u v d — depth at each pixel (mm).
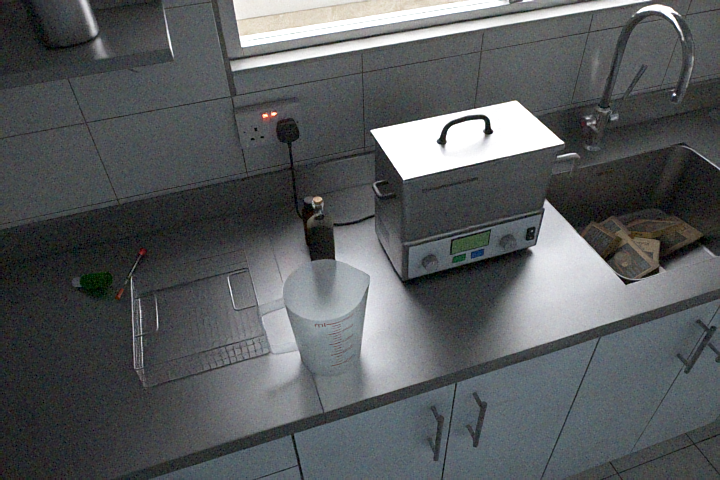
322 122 1321
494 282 1187
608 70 1498
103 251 1299
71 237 1282
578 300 1142
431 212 1073
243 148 1257
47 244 1274
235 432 950
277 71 1205
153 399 1002
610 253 1389
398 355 1056
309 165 1373
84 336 1114
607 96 1439
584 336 1097
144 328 1125
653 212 1677
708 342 1363
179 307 1163
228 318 1133
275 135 1262
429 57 1301
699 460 1802
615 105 1564
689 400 1584
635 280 1180
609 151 1535
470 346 1066
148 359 1068
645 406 1503
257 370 1041
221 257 1271
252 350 1049
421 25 1291
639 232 1480
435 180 1023
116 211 1277
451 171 1017
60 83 1080
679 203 1611
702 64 1595
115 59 854
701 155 1508
